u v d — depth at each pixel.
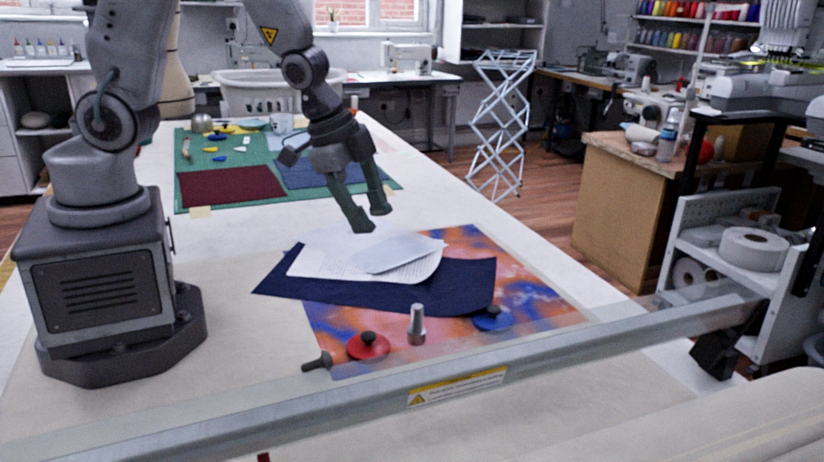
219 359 0.799
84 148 0.684
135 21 0.629
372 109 4.922
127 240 0.684
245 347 0.827
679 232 2.438
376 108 4.933
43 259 0.656
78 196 0.691
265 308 0.928
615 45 5.020
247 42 4.309
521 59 4.931
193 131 1.984
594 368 0.805
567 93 5.610
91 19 1.033
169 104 2.281
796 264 1.944
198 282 1.002
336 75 2.641
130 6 0.623
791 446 0.499
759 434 0.503
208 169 1.606
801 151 2.542
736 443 0.492
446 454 0.648
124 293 0.709
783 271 1.984
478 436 0.676
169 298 0.741
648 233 2.667
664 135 2.510
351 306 0.940
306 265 1.071
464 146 5.382
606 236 2.980
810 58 1.881
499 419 0.704
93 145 0.683
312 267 1.064
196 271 1.040
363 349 0.807
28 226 0.701
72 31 3.855
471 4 4.865
